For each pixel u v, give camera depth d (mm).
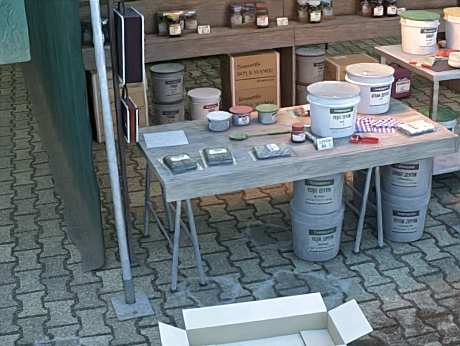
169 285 3718
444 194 4567
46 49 5551
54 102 5616
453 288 3589
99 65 3285
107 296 3635
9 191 4810
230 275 3789
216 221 4346
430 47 4569
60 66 4541
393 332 3281
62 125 5047
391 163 3700
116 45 3506
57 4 4150
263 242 4093
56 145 5503
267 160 3548
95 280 3776
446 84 6611
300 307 3303
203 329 3201
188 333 3196
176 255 3585
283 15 5843
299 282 3705
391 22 5923
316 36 5757
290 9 5838
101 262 3903
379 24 5895
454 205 4421
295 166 3525
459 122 5751
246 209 4480
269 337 3280
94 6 3223
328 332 3293
